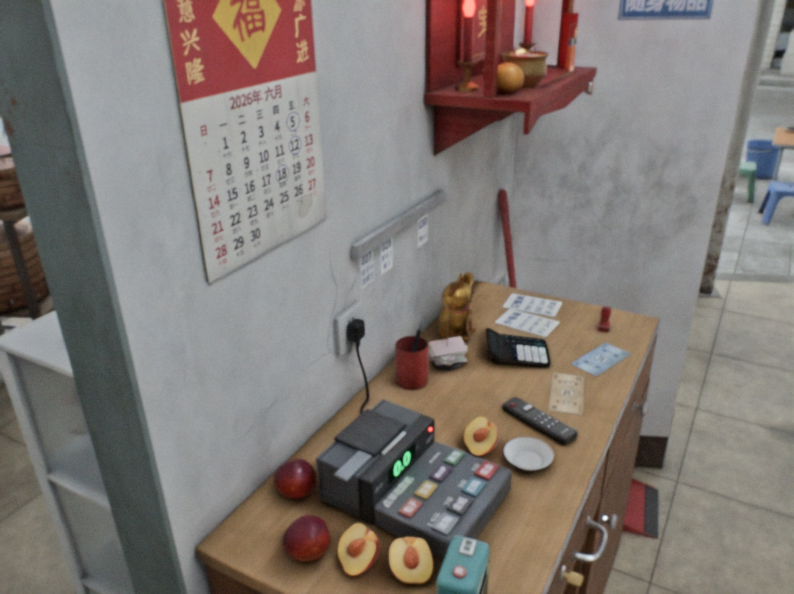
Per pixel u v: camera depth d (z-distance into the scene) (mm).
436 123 1504
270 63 987
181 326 947
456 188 1697
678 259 2095
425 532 1025
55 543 2202
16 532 2249
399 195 1437
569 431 1285
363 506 1087
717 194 1989
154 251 875
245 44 934
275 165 1046
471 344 1618
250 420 1136
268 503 1152
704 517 2246
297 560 1041
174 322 933
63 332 915
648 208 2035
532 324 1698
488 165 1859
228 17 896
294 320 1189
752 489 2360
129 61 782
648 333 1647
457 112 1468
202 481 1058
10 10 702
